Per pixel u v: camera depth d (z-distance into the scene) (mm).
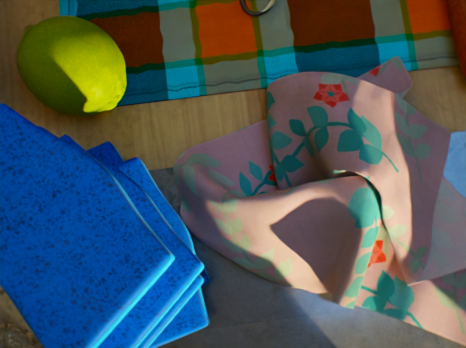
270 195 489
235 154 542
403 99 523
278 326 525
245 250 508
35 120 552
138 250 348
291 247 504
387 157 493
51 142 356
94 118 552
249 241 503
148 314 370
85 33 503
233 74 553
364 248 476
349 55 554
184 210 533
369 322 524
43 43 496
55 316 344
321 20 558
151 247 348
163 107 552
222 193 500
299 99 514
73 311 345
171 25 560
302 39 556
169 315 396
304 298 527
